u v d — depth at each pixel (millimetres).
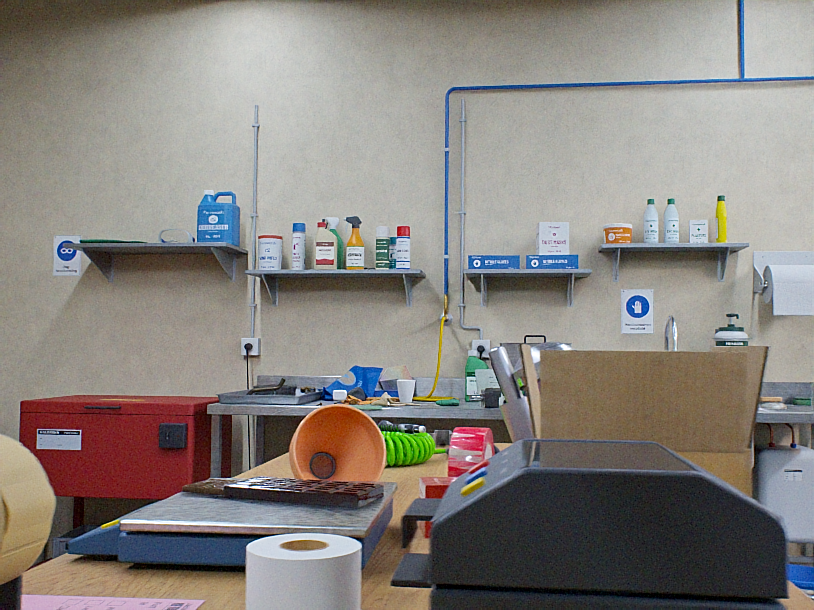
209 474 3750
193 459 3564
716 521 525
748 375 843
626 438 809
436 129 4171
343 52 4250
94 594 820
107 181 4371
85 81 4415
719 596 535
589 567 533
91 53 4419
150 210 4334
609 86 4077
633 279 4016
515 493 541
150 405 3582
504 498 542
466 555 543
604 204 4051
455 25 4187
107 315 4333
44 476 531
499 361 1569
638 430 807
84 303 4352
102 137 4387
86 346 4339
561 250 3876
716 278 3970
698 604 525
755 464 3681
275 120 4276
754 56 4000
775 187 3958
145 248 4057
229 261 4204
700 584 524
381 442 1341
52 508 528
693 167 4009
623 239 3886
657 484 530
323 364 4181
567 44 4113
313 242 4219
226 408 3509
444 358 4108
